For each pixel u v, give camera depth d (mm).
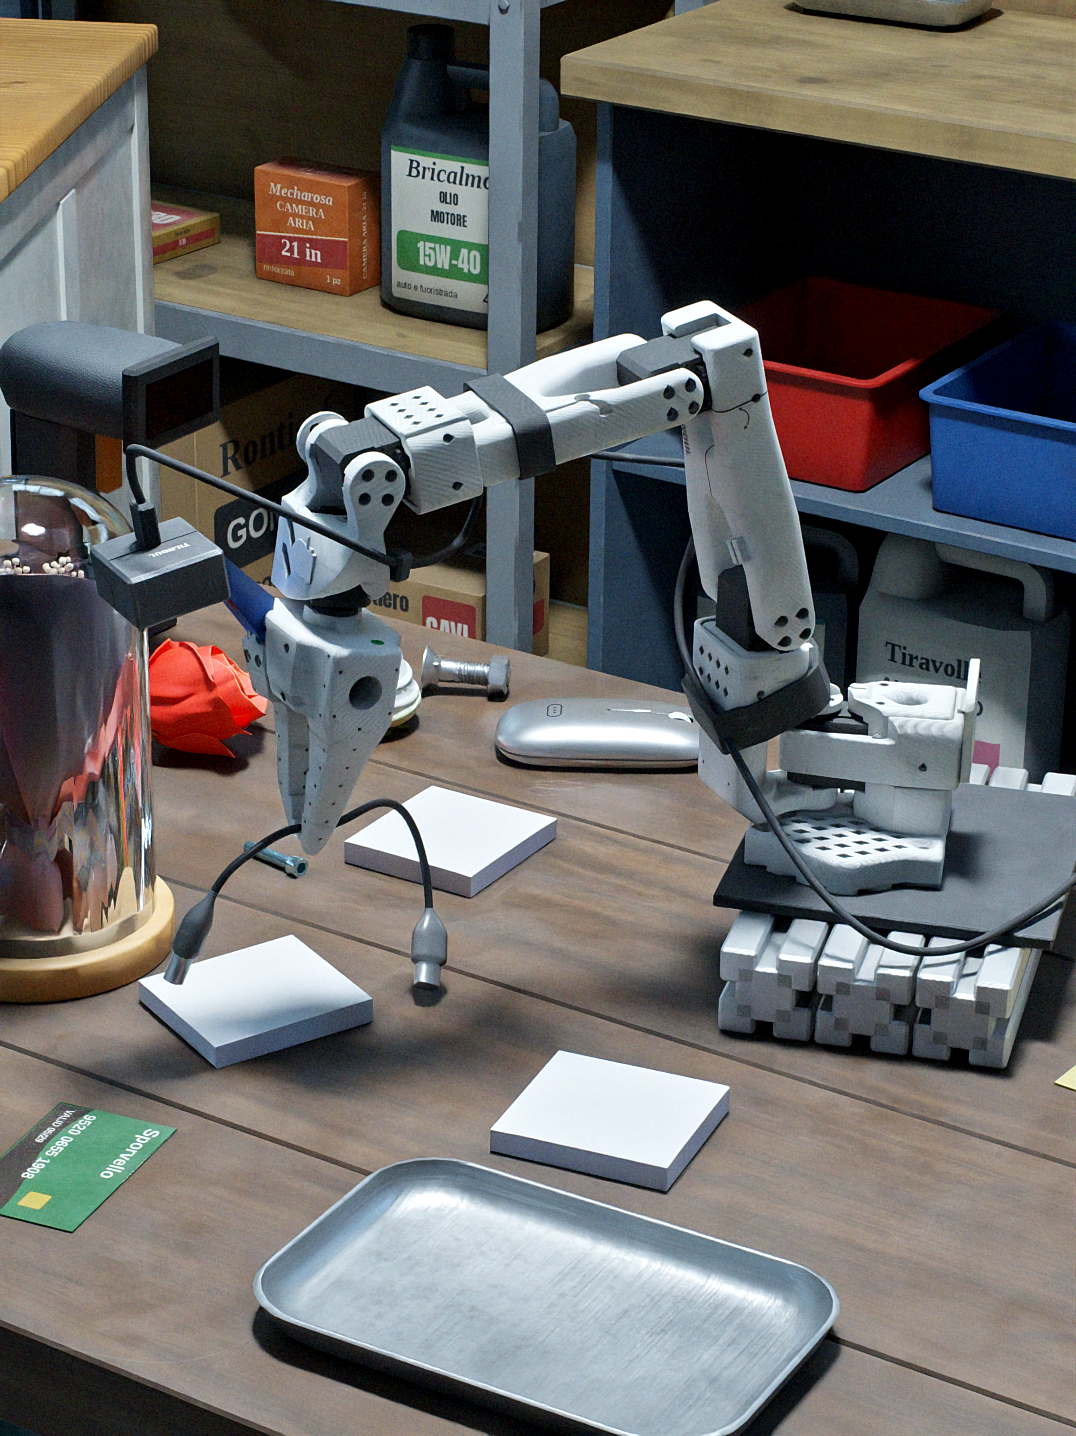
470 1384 1251
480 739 1798
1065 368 3605
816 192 3774
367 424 1434
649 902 1632
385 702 1438
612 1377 1277
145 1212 1382
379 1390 1273
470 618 3856
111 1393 1290
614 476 3596
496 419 1432
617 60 3370
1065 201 3618
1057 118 3183
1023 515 3379
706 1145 1433
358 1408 1263
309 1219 1378
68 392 1816
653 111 3351
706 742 1562
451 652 1902
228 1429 1261
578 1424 1233
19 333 1848
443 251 3725
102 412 1806
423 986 1539
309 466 1448
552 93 3659
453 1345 1295
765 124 3285
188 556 1417
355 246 3839
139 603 1409
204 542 1426
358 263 3852
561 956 1582
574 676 1874
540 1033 1517
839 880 1535
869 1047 1509
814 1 3537
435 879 1642
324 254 3848
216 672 1760
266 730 1807
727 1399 1266
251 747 1786
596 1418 1254
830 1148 1432
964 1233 1374
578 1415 1233
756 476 1475
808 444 3482
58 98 3200
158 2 4197
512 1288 1330
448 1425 1254
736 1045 1509
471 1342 1297
